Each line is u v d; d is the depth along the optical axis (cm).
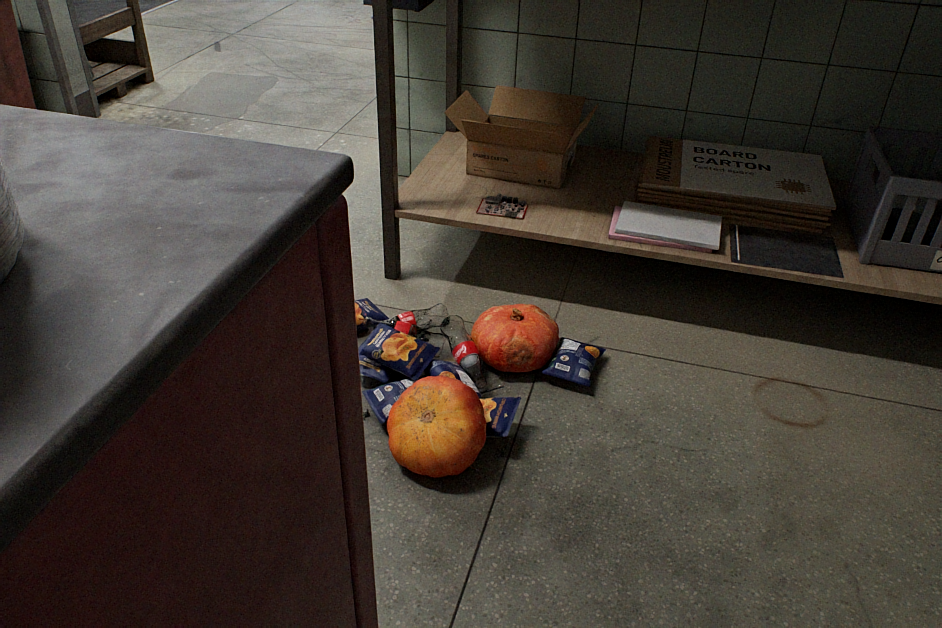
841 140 196.1
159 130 48.1
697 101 200.7
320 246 45.2
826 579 121.8
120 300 33.0
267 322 39.7
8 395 28.0
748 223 177.4
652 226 170.2
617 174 197.3
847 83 188.5
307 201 41.3
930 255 159.3
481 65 211.5
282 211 39.8
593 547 125.7
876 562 124.6
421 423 134.1
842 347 171.3
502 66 210.0
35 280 34.1
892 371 164.8
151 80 300.7
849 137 195.2
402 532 127.3
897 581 121.8
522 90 204.0
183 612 36.7
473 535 127.2
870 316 181.4
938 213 180.6
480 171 193.7
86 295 33.2
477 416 133.9
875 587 120.8
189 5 395.6
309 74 312.6
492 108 204.1
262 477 42.4
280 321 41.1
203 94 291.2
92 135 47.3
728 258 164.4
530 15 200.6
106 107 278.2
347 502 57.8
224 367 36.3
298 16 383.3
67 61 252.8
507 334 156.4
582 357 158.5
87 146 45.9
